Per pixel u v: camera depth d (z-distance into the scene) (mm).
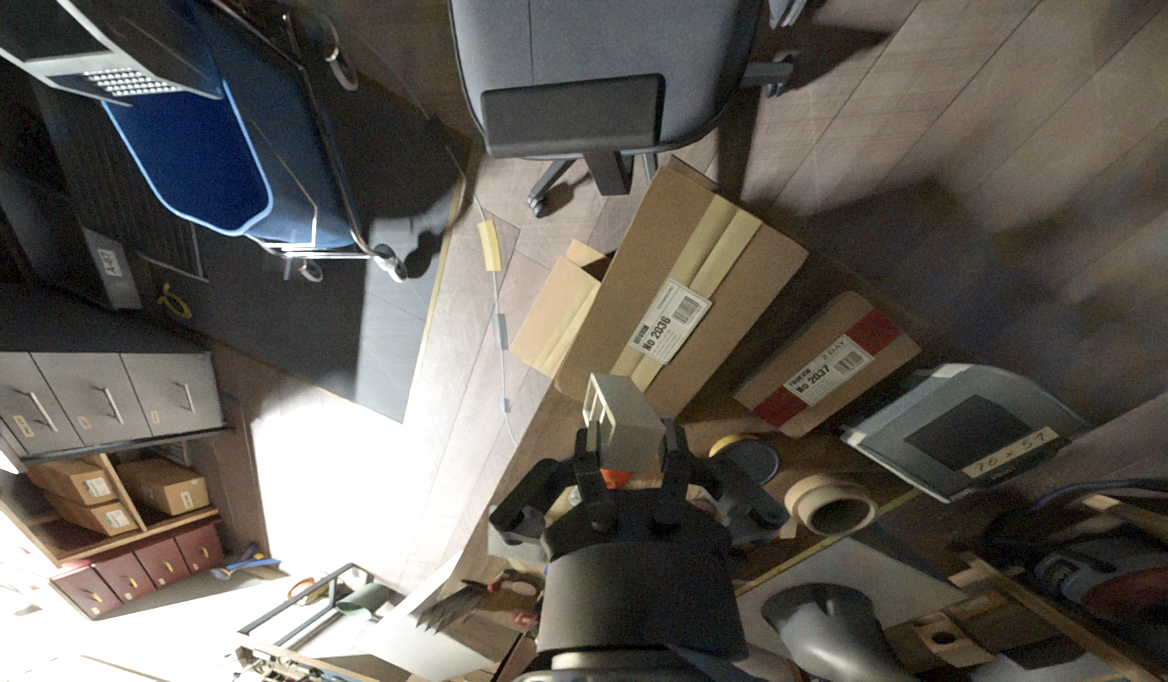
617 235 962
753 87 756
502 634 1236
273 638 2250
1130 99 687
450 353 1265
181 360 1350
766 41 715
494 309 1142
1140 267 832
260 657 1791
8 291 1185
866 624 732
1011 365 1001
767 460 463
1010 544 1271
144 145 748
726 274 327
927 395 375
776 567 686
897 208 837
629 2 482
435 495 1767
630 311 361
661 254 326
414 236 1046
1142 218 782
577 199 927
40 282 1309
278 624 2326
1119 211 781
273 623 2318
